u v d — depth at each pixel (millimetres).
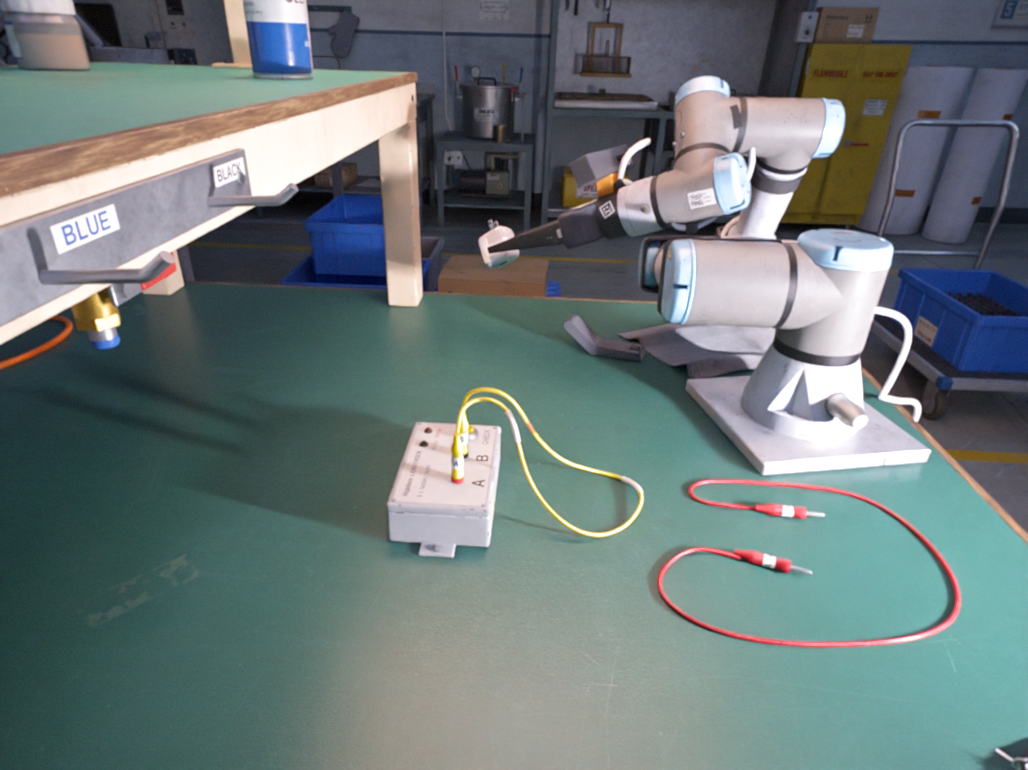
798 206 4464
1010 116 4026
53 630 484
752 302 662
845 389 696
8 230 240
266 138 464
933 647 487
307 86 640
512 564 553
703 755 409
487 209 5045
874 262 636
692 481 664
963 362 2177
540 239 836
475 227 4546
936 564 565
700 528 600
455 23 4555
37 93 484
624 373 881
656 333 971
